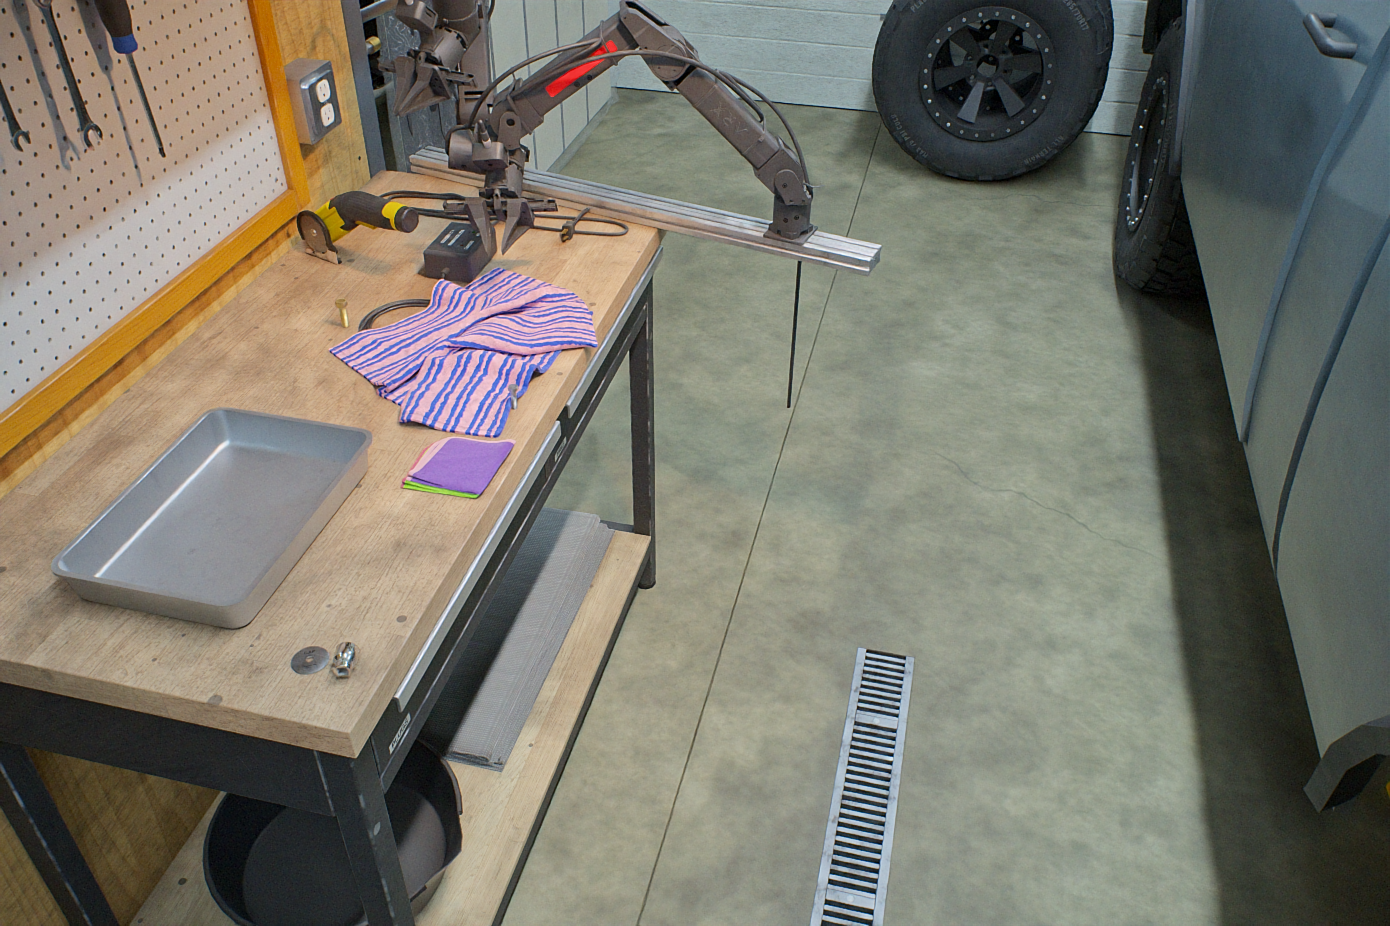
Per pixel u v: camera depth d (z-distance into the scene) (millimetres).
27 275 1324
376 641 1184
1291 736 2234
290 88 1754
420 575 1265
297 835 1846
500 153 1651
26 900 1514
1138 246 3357
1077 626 2468
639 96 5047
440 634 1266
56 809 1470
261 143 1731
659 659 2380
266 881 1780
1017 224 4051
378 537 1315
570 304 1715
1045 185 4323
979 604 2519
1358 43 1681
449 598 1287
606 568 2365
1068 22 3884
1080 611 2505
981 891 1960
